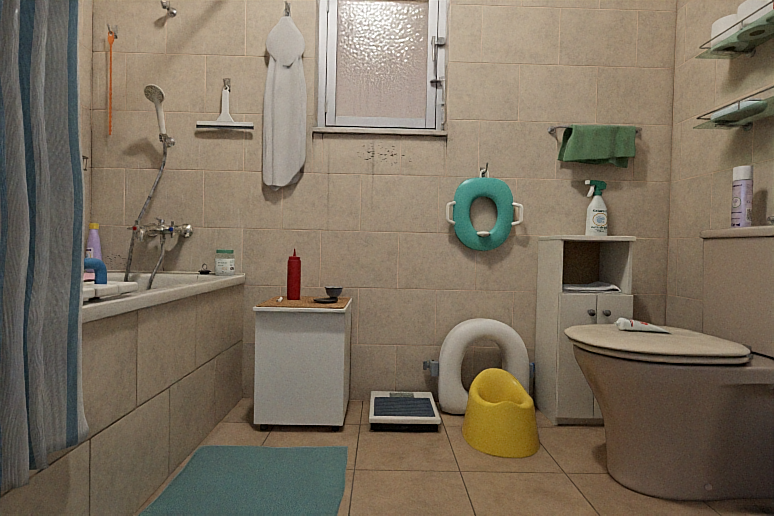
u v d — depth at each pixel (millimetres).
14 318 614
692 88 1742
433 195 1848
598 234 1769
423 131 1822
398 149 1842
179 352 1262
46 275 669
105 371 923
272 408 1520
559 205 1856
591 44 1844
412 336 1859
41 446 672
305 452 1369
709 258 1395
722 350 1079
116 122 1824
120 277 1745
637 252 1865
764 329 1193
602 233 1773
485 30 1837
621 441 1213
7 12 596
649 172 1859
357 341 1857
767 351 1183
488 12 1836
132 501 1036
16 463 630
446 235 1852
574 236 1611
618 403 1178
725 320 1328
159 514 1040
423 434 1535
